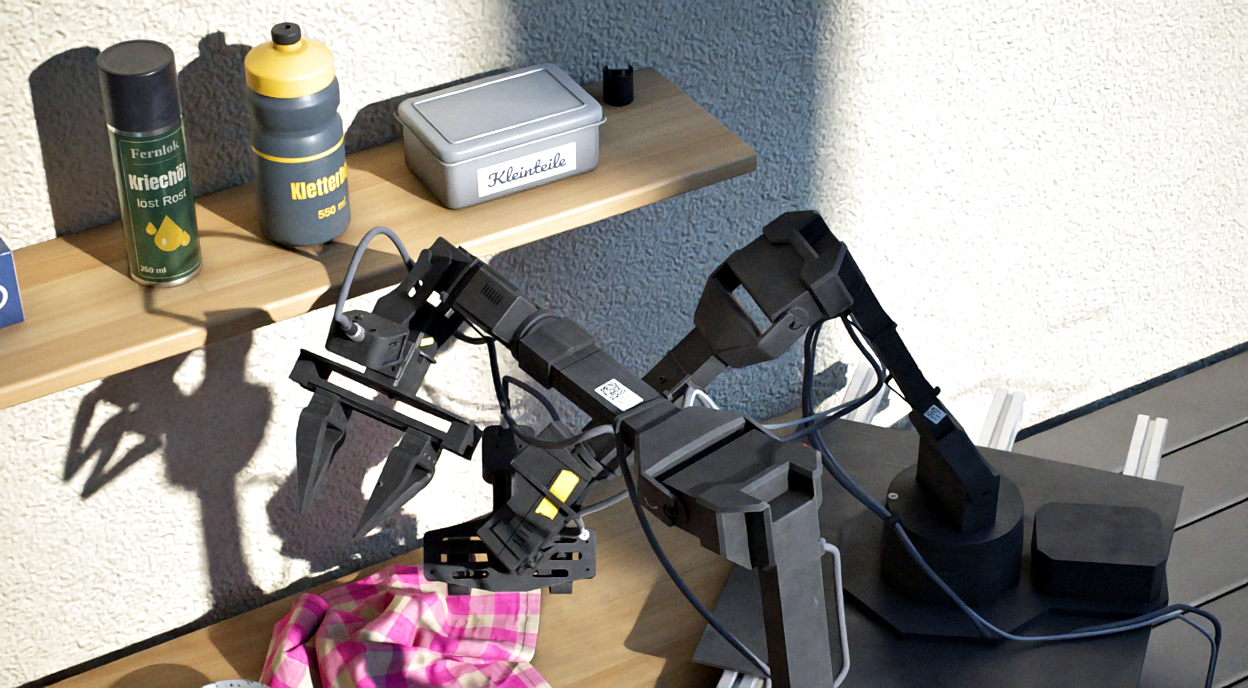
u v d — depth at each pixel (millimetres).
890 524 2088
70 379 1747
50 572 2064
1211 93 2550
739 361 1881
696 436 1631
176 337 1778
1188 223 2649
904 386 1984
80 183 1875
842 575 2144
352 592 2190
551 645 2135
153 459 2058
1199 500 2561
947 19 2283
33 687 2123
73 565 2074
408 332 1693
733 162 1984
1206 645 2374
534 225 1905
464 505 2286
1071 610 2109
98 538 2072
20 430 1969
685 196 2225
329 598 2184
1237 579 2456
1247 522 2531
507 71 2038
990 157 2419
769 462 1602
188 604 2168
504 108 1933
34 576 2057
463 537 2081
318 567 2229
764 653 2074
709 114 2044
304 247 1873
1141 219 2601
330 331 1674
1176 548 2496
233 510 2137
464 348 2180
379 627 2082
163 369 2013
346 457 2174
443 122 1915
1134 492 2255
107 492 2051
